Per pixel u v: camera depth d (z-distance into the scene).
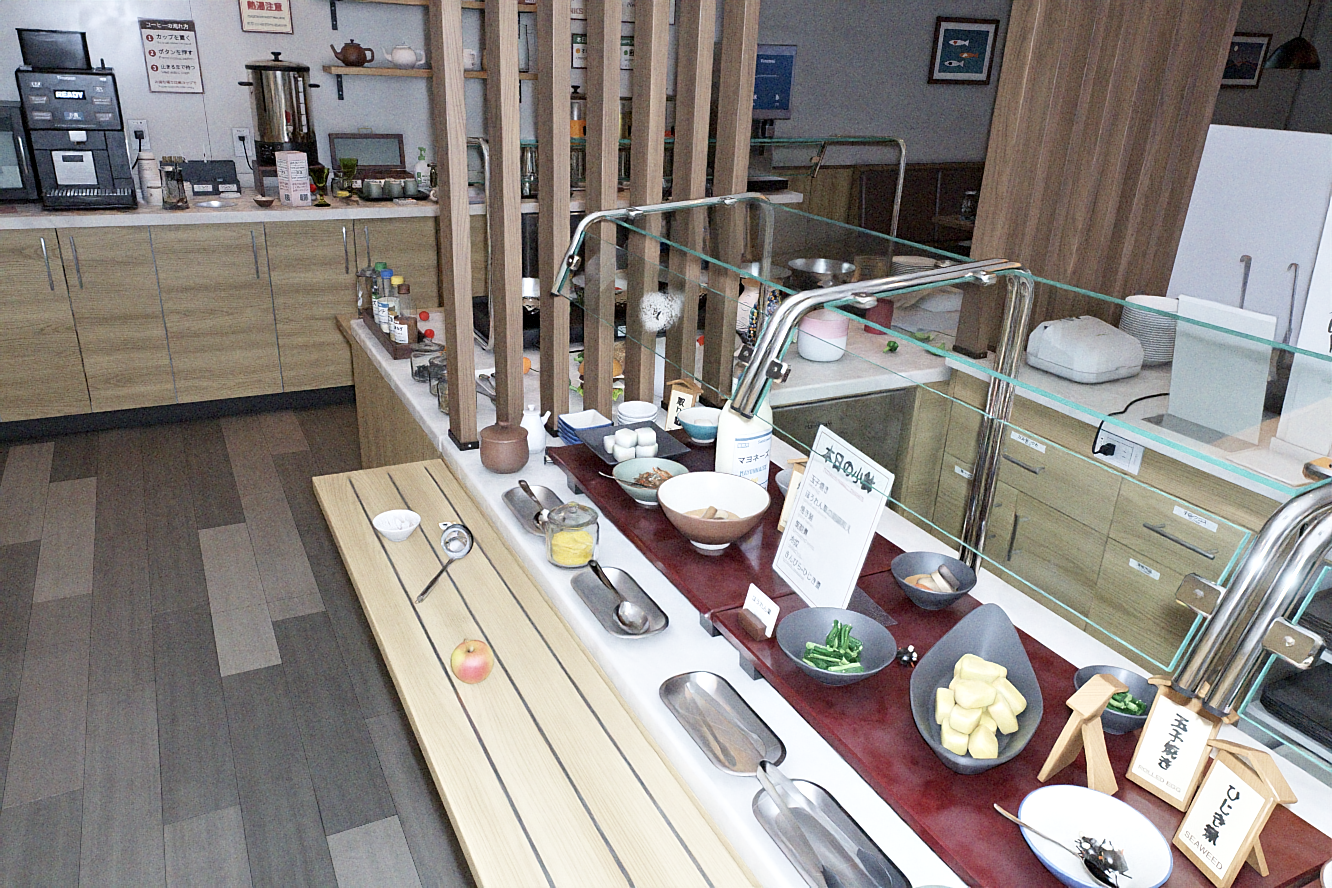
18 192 3.884
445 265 1.949
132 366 4.029
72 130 3.755
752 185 5.121
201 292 4.045
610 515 1.650
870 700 1.195
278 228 4.088
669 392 2.296
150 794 2.206
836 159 6.008
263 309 4.177
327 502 1.912
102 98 3.755
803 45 5.624
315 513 3.499
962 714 1.098
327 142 4.661
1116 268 2.782
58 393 3.945
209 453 3.949
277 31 4.398
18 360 3.841
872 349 2.873
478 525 1.848
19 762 2.287
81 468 3.771
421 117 4.812
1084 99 2.483
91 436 4.061
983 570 1.663
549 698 1.373
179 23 4.225
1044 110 2.456
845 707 1.180
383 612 1.559
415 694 1.370
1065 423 2.422
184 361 4.111
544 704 1.360
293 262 4.163
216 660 2.673
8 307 3.763
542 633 1.521
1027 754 1.116
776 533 1.595
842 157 6.022
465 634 1.511
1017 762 1.103
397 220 4.295
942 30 6.003
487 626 1.533
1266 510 2.007
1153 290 2.906
